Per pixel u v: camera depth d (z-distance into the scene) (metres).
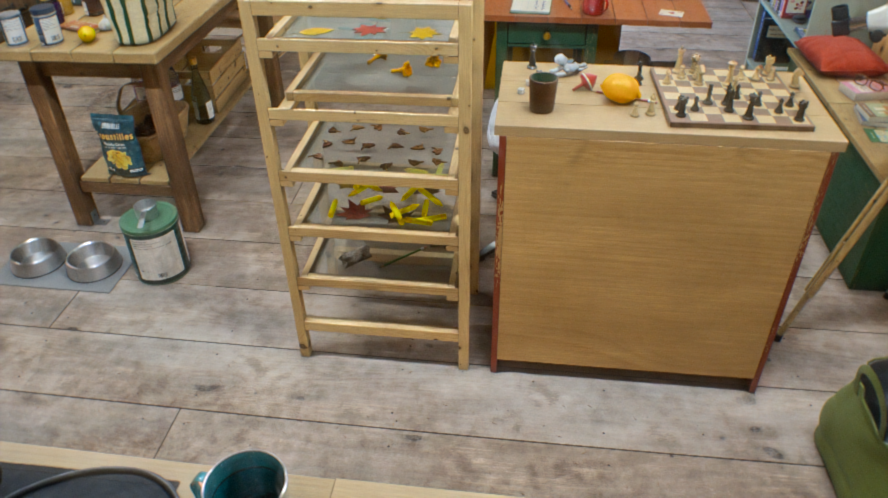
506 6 2.803
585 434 2.022
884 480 1.654
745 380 2.172
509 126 1.723
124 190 2.810
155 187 2.781
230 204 3.043
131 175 2.775
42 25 2.390
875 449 1.667
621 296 1.982
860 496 1.711
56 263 2.681
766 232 1.801
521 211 1.861
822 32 3.163
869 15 1.804
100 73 2.525
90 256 2.738
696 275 1.907
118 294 2.566
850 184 2.545
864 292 2.499
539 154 1.756
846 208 2.567
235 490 0.822
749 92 1.819
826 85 2.852
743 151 1.680
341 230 1.975
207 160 3.360
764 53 3.984
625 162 1.738
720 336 2.020
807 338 2.317
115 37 2.426
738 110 1.735
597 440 2.004
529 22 2.762
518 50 3.802
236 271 2.665
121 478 0.864
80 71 2.531
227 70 3.319
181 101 3.041
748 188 1.735
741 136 1.660
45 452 0.898
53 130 2.667
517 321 2.086
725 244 1.838
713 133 1.674
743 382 2.169
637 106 1.736
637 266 1.915
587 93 1.865
